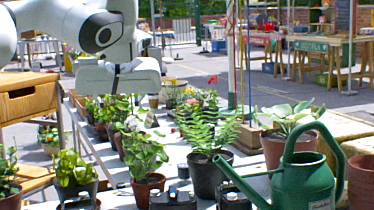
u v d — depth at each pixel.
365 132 3.373
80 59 1.053
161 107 2.626
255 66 9.679
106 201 1.487
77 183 1.370
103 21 0.905
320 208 1.167
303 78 7.914
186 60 11.340
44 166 4.059
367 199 1.145
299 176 1.155
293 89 6.985
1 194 1.260
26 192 2.253
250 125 1.912
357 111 5.447
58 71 10.470
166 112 2.693
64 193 1.346
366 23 9.935
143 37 1.064
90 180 1.344
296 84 7.386
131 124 1.339
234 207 1.227
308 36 7.037
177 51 13.687
